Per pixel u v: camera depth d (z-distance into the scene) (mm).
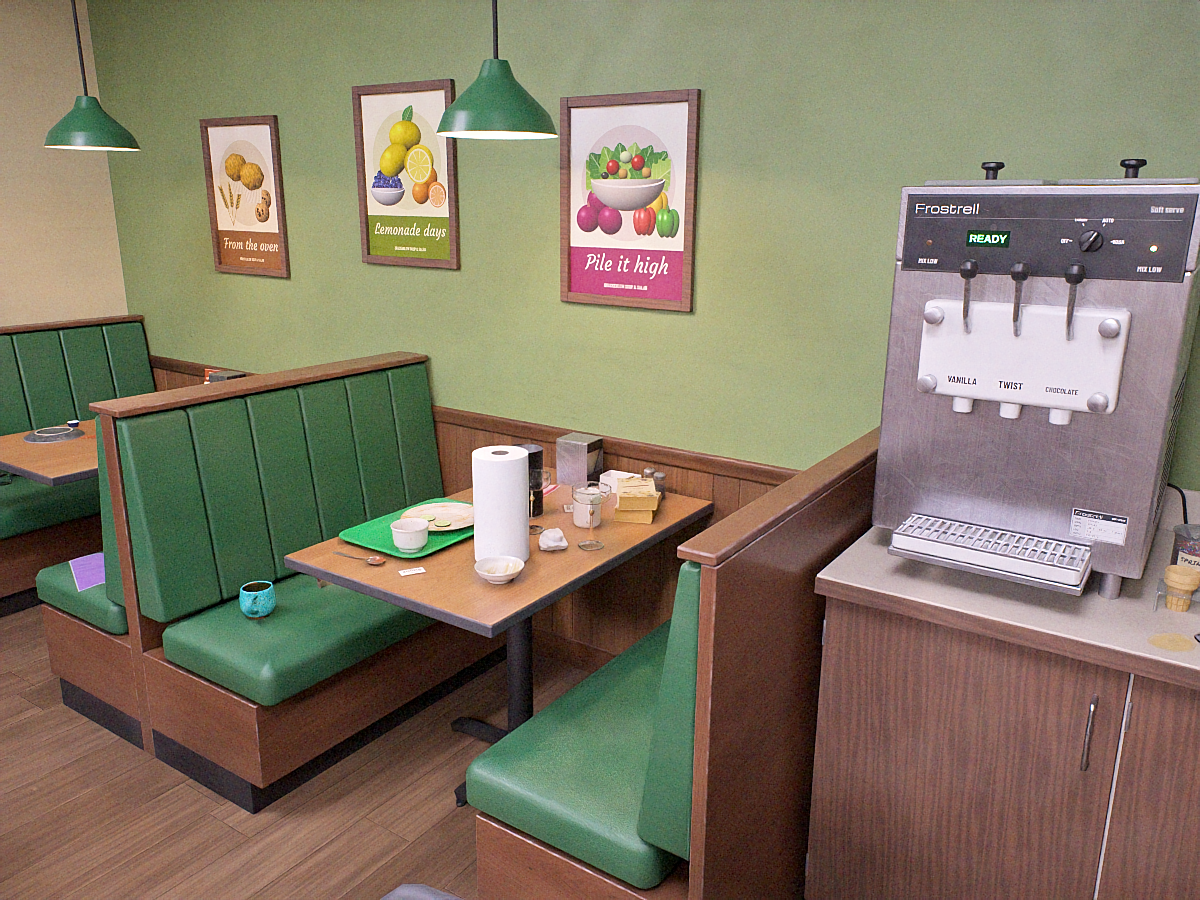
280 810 2537
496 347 3211
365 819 2501
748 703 1718
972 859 1839
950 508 1865
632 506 2604
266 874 2301
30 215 4075
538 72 2876
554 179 2926
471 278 3209
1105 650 1585
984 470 1812
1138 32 2000
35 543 3692
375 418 3196
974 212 1720
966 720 1785
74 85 4145
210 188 3890
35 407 4023
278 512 2883
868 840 1963
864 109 2348
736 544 1561
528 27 2863
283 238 3696
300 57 3454
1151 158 2032
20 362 3974
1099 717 1647
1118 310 1608
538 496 2639
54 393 4085
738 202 2592
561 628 3311
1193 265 1553
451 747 2828
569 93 2829
